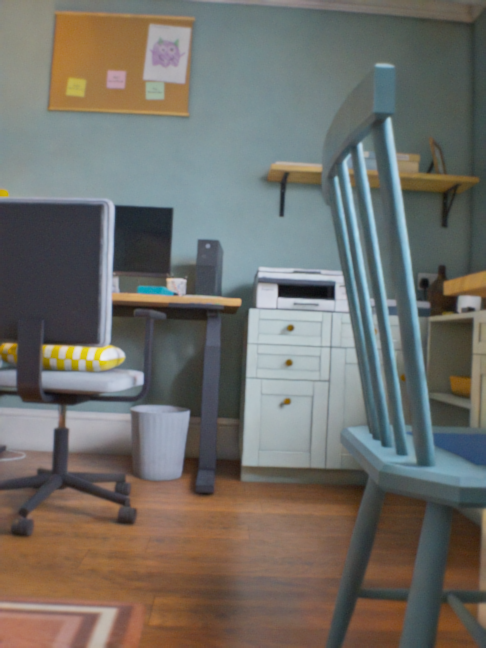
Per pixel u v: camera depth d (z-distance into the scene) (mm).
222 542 1650
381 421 747
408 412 2357
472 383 1864
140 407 2513
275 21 2917
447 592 937
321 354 2351
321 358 2351
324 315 2356
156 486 2245
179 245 2870
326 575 1440
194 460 2768
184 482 2331
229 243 2879
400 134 2923
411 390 631
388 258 2904
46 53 2874
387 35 2935
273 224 2889
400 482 622
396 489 625
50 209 1615
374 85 592
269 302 2461
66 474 1870
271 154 2898
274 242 2887
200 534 1711
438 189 2870
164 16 2882
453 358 2341
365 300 748
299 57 2916
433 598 605
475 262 2850
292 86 2911
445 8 2927
